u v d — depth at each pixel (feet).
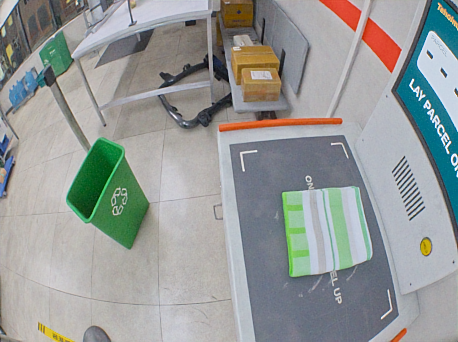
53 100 6.389
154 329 2.971
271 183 1.524
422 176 0.904
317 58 2.687
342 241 1.255
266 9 4.280
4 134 3.679
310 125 1.865
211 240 3.921
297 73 3.238
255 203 1.439
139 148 4.932
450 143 0.598
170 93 6.044
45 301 2.522
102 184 3.307
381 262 1.218
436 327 0.674
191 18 3.722
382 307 1.043
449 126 0.590
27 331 1.729
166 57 7.246
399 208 1.166
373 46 1.466
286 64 3.670
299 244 1.236
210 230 4.019
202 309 3.268
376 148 1.424
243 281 1.185
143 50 7.713
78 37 7.389
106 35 3.339
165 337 2.929
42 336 1.977
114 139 5.070
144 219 4.020
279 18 3.582
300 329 1.031
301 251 1.214
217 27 7.052
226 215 1.396
